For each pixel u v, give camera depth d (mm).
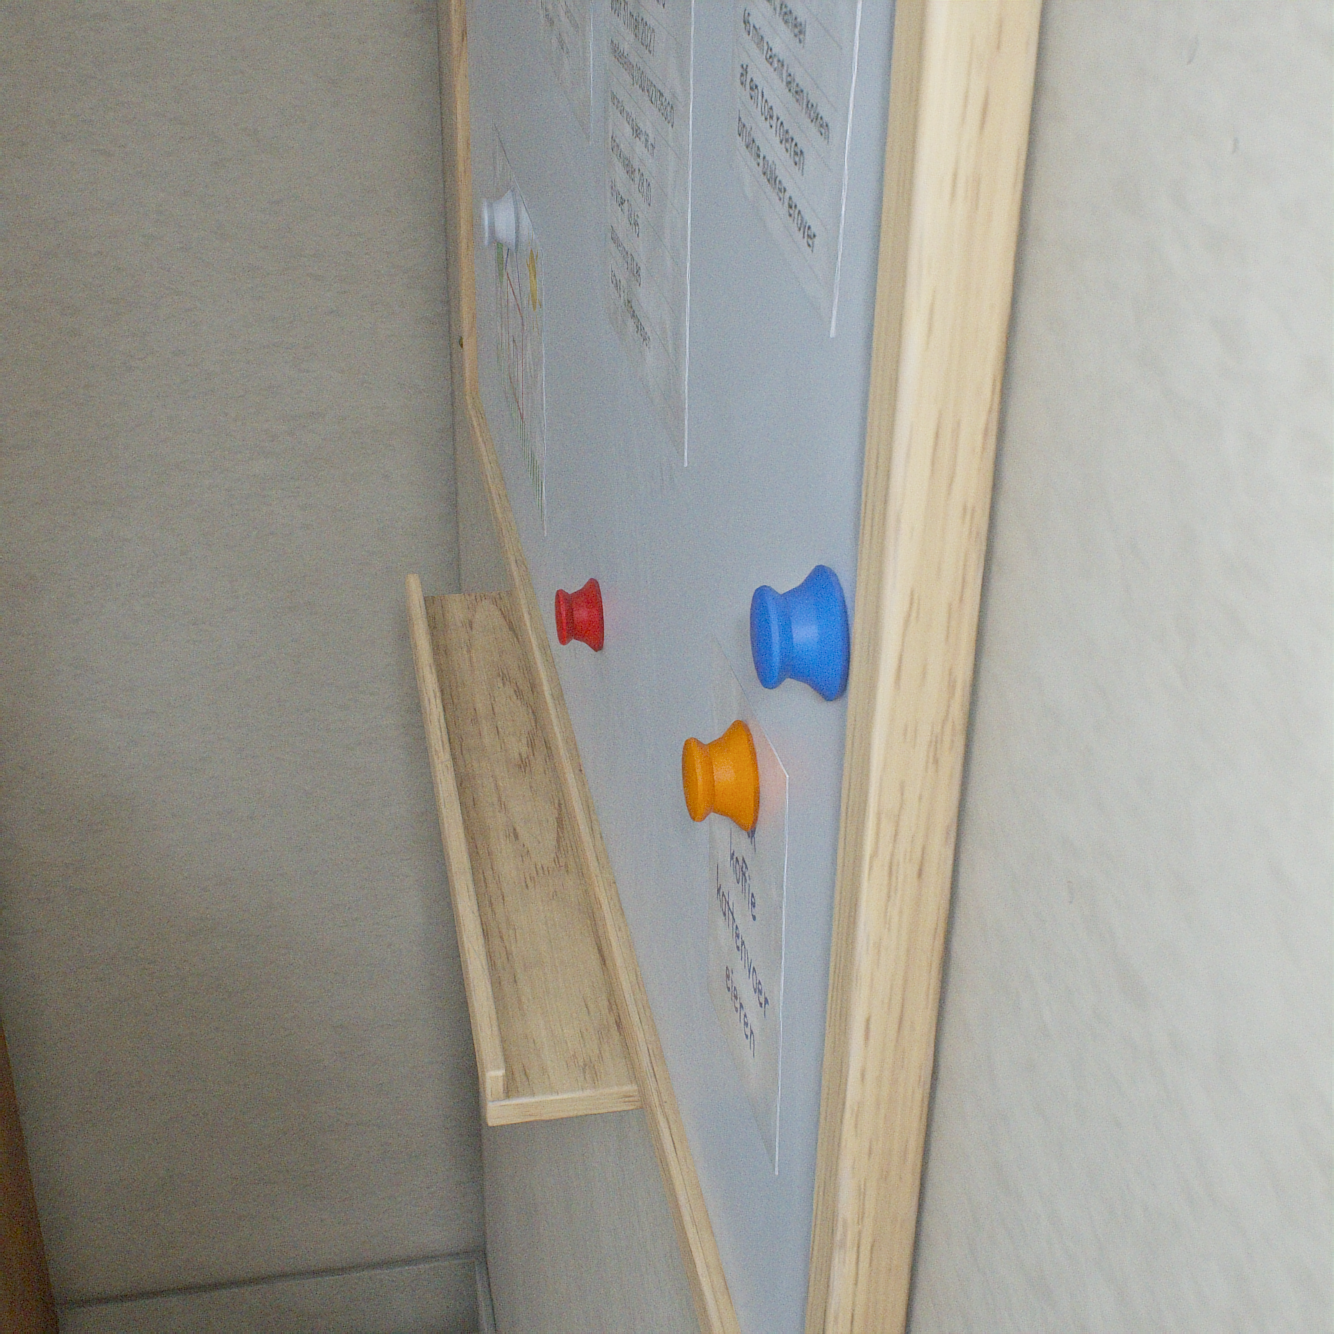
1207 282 274
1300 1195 268
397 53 1525
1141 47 289
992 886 384
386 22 1512
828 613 427
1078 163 316
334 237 1584
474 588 1583
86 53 1483
